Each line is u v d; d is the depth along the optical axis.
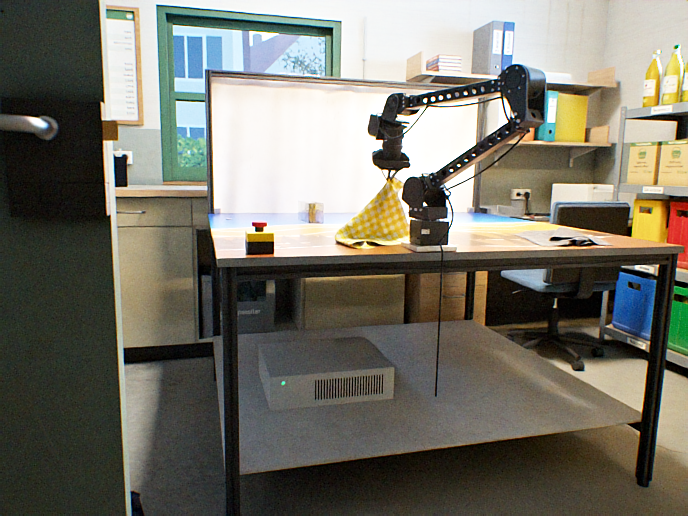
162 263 2.736
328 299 2.995
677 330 2.770
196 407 2.320
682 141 2.733
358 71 3.409
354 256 1.373
